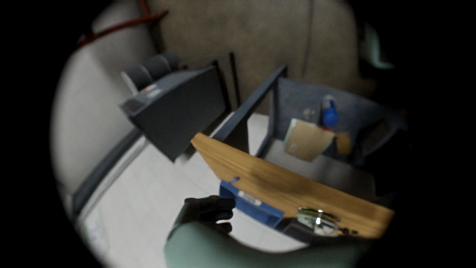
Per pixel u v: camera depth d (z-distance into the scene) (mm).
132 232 555
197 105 863
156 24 923
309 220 139
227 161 207
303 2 334
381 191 271
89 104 816
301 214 156
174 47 1122
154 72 1046
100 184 904
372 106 315
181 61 1203
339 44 394
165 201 732
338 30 342
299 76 709
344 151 526
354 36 304
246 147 474
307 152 677
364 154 479
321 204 123
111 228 556
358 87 475
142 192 802
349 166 632
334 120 355
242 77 1012
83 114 778
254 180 202
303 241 395
